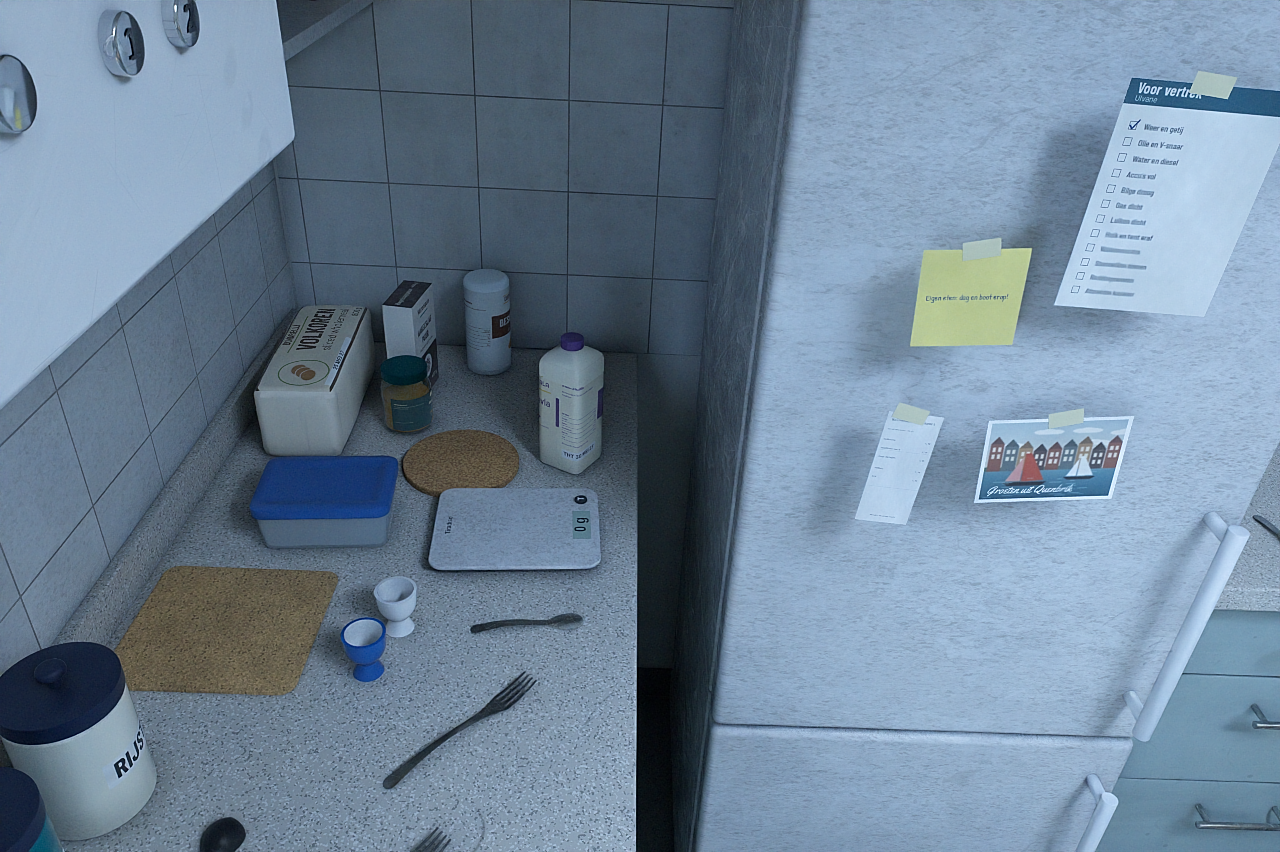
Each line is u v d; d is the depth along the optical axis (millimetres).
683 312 1738
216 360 1402
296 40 1047
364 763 979
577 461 1410
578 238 1663
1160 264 899
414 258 1682
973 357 1021
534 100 1539
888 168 913
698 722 1508
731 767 1371
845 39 851
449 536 1263
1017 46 855
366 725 1019
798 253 958
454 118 1554
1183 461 1092
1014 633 1233
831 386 1039
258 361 1544
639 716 2204
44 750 825
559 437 1403
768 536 1149
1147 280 907
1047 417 1061
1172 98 819
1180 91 816
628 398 1622
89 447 1073
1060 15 841
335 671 1080
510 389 1628
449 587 1206
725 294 1378
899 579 1185
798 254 959
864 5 837
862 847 1470
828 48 855
